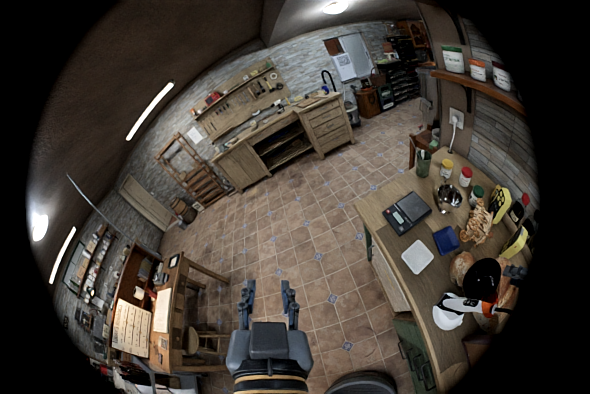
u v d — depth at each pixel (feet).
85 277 3.451
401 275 1.100
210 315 4.735
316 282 4.149
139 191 11.663
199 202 10.777
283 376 0.208
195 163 9.190
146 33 1.098
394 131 6.662
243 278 5.436
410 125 6.288
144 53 1.665
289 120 7.429
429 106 2.133
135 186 11.321
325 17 3.636
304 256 4.961
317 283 4.112
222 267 6.327
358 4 2.282
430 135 2.314
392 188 1.777
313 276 4.328
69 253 2.791
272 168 9.031
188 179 10.356
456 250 0.844
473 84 0.376
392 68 6.536
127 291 2.687
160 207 13.791
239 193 10.006
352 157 7.016
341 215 5.312
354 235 4.562
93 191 4.732
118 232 8.176
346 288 3.598
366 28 5.211
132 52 1.278
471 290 0.460
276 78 7.289
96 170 3.867
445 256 0.904
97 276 4.551
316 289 3.995
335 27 5.374
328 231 5.158
